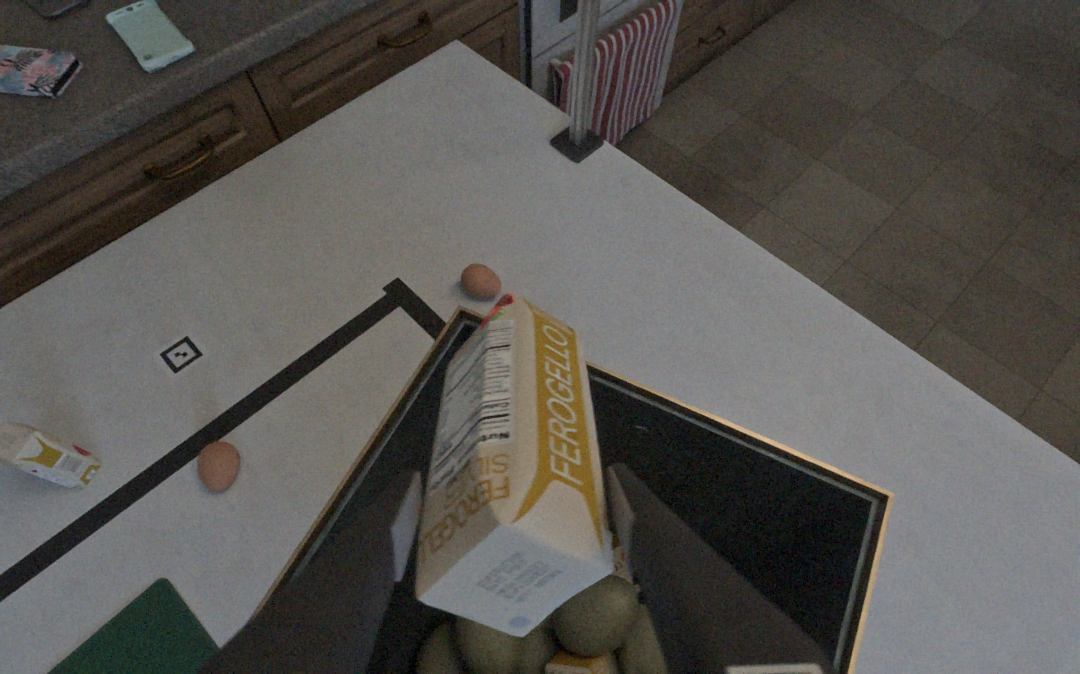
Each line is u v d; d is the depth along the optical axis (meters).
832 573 0.352
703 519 0.464
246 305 0.787
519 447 0.147
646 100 1.721
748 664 0.082
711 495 0.430
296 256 0.824
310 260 0.821
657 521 0.126
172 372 0.741
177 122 0.912
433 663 0.509
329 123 0.945
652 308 0.783
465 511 0.142
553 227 0.846
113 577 0.630
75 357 0.752
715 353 0.751
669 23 1.539
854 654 0.302
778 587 0.406
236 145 1.007
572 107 0.855
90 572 0.632
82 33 0.896
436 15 1.129
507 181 0.887
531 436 0.151
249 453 0.693
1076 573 0.628
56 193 0.856
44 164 0.804
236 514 0.660
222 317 0.779
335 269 0.813
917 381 0.732
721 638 0.087
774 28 2.334
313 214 0.859
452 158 0.909
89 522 0.657
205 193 0.878
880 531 0.331
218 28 0.900
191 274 0.810
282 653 0.086
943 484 0.673
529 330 0.191
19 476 0.681
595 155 0.911
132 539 0.648
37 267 0.906
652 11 1.472
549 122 0.944
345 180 0.889
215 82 0.894
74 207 0.888
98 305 0.788
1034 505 0.662
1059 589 0.621
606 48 1.421
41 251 0.897
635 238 0.836
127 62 0.865
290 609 0.097
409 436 0.392
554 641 0.518
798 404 0.719
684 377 0.736
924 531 0.649
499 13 1.243
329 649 0.088
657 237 0.837
